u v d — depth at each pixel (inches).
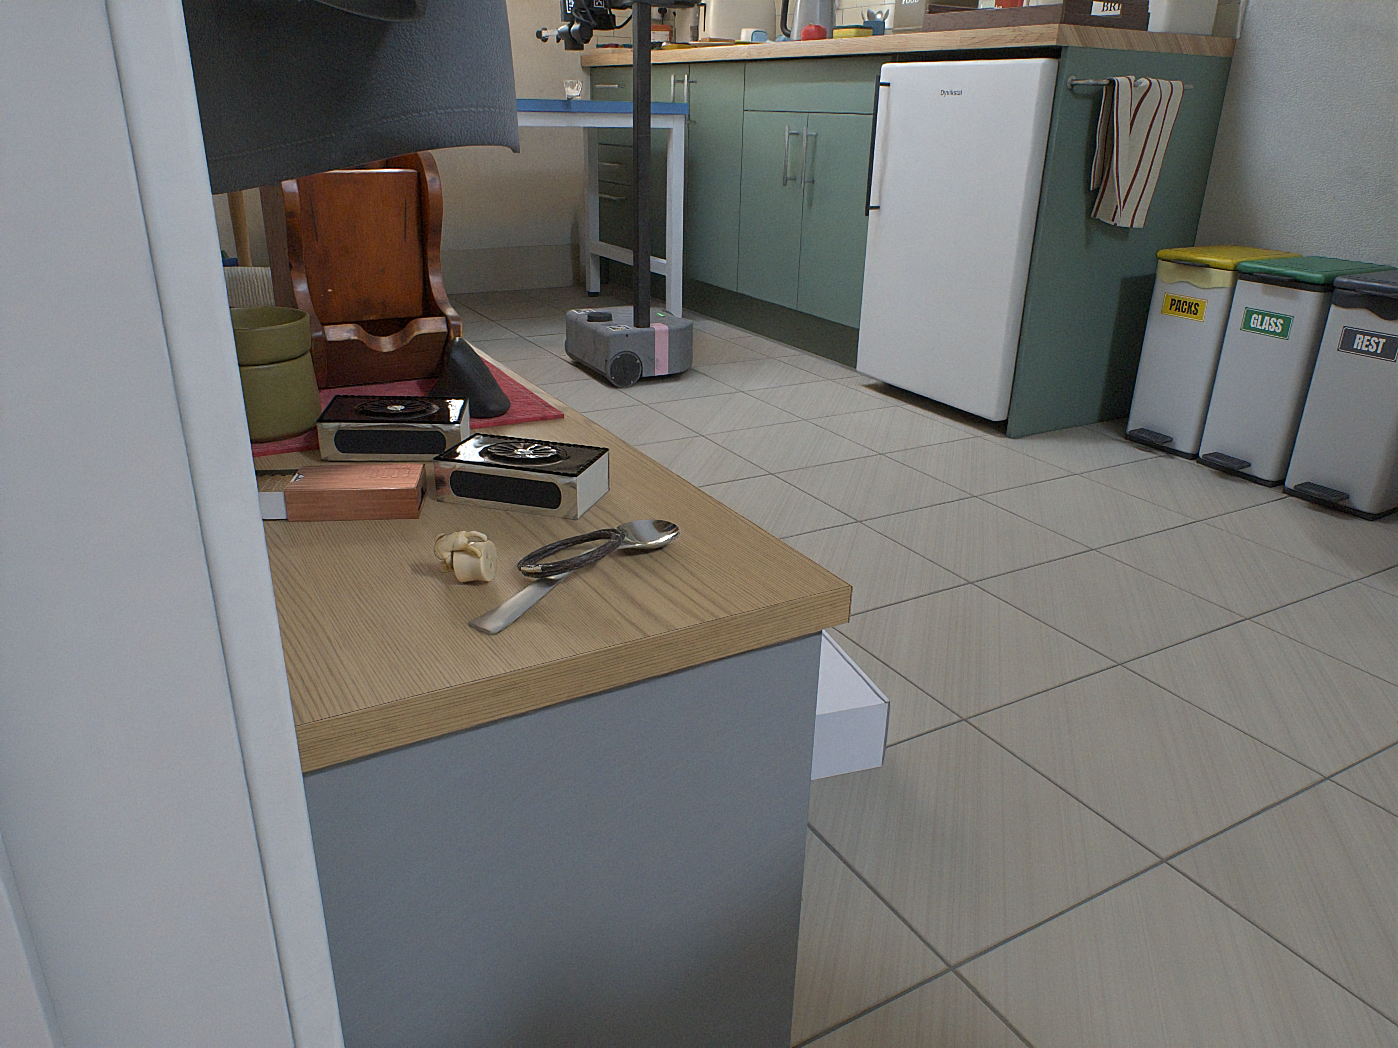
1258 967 37.28
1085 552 72.46
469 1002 25.48
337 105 18.46
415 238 43.31
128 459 7.98
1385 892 41.06
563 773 24.46
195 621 8.67
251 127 17.92
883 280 106.67
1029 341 93.66
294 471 31.28
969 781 47.23
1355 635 61.56
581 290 168.17
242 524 8.82
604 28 106.96
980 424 101.31
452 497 31.35
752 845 28.82
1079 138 88.07
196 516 8.40
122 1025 9.63
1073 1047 33.90
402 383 43.85
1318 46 87.73
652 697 25.05
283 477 30.84
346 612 24.66
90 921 9.12
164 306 7.98
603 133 161.12
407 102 17.70
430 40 17.41
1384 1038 34.51
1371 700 54.65
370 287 43.23
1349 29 85.40
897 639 59.80
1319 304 79.83
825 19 130.19
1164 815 45.26
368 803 22.02
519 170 161.39
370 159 18.57
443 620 24.39
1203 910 39.90
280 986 10.39
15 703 8.18
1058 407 98.89
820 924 38.75
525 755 23.70
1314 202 90.26
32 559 7.88
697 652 24.76
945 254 98.17
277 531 29.13
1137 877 41.55
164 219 7.75
